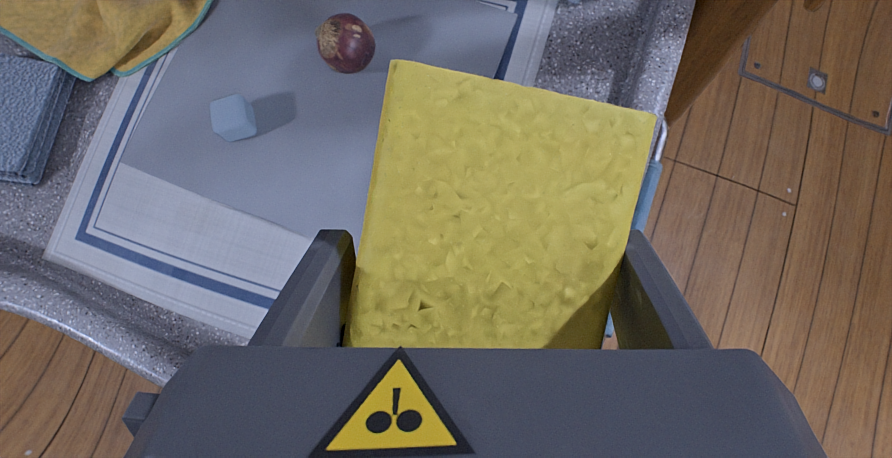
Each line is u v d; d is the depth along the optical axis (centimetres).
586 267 12.5
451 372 7.6
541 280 12.5
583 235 12.4
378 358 7.9
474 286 12.4
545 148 12.0
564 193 12.2
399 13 39.9
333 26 34.9
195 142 38.1
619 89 38.4
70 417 123.3
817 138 133.1
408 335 12.5
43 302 33.2
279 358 7.9
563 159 12.1
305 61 39.3
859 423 117.3
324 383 7.5
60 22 41.1
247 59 39.5
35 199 38.1
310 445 6.6
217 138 38.1
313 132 38.0
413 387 7.3
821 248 126.8
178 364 32.3
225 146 38.0
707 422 6.8
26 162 37.0
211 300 35.9
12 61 38.2
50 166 38.6
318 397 7.3
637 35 39.3
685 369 7.6
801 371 120.6
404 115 11.7
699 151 133.2
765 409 6.9
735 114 135.1
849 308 123.3
